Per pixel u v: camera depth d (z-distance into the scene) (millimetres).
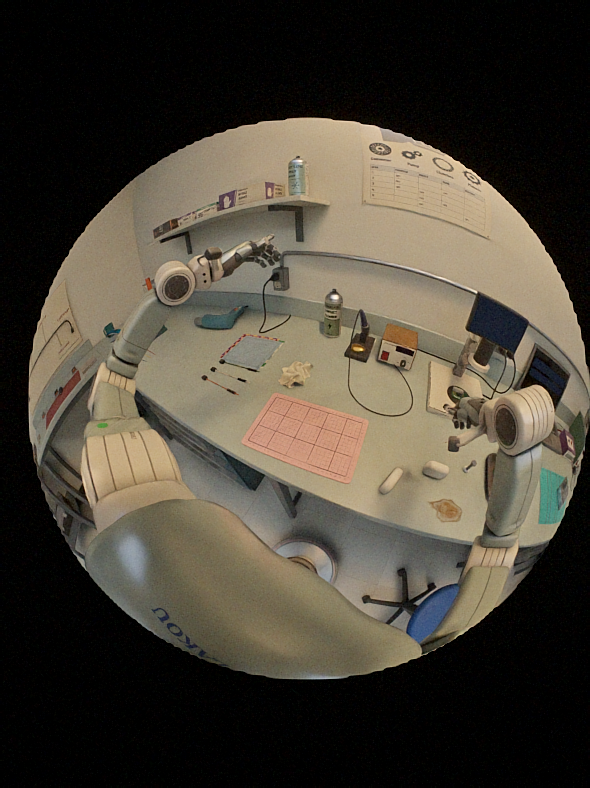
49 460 569
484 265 412
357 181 406
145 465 112
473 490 368
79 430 974
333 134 238
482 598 67
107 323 1047
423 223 431
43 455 371
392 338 619
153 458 121
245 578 56
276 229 658
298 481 423
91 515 878
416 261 543
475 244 380
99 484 77
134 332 214
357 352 681
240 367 677
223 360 690
